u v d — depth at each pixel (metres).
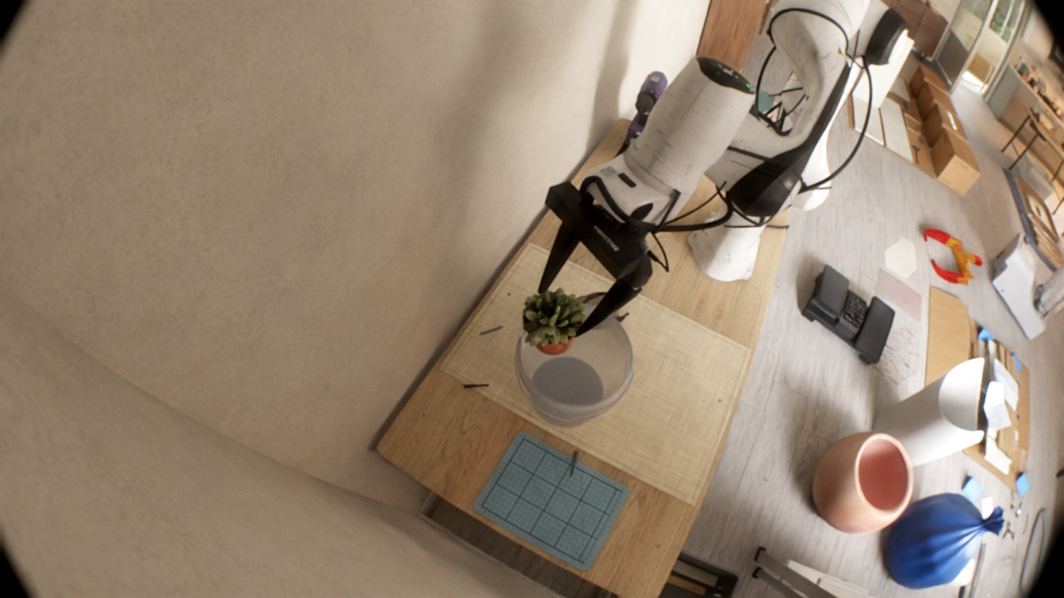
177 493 0.195
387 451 0.799
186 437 0.306
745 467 1.534
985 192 2.622
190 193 0.293
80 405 0.167
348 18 0.350
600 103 1.170
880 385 1.701
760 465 1.536
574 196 0.477
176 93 0.241
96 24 0.153
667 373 0.895
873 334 1.716
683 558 1.330
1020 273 1.775
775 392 1.698
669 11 1.390
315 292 0.501
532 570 1.348
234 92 0.287
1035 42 2.340
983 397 1.620
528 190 0.991
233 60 0.271
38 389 0.128
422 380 0.931
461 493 0.763
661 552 0.706
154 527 0.140
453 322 0.947
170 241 0.292
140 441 0.211
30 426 0.100
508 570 1.281
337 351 0.596
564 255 0.588
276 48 0.301
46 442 0.106
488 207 0.843
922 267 2.096
